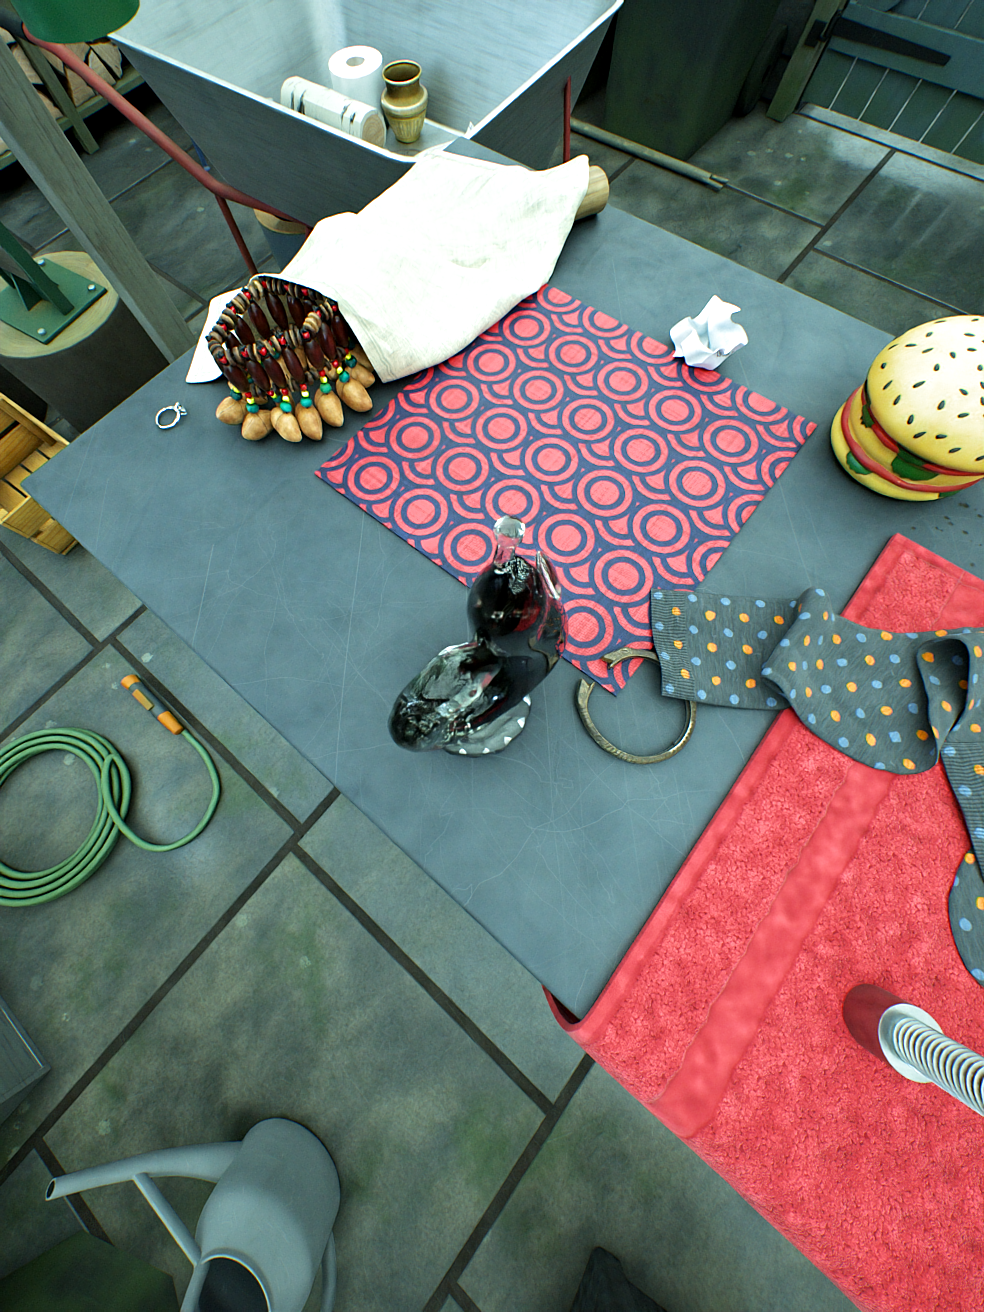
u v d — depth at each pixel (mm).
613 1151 787
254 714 1045
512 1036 842
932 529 293
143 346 1078
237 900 931
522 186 349
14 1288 744
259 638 288
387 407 338
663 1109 208
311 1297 747
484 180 367
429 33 937
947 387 244
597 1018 218
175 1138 816
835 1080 207
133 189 1648
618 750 253
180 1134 818
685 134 1493
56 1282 721
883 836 237
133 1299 728
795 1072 209
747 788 246
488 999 861
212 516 317
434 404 337
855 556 289
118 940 916
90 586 1162
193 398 350
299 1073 838
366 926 908
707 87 1385
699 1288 732
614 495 307
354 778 260
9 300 1003
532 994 861
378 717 270
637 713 265
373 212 398
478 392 339
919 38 1330
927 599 274
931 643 255
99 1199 795
